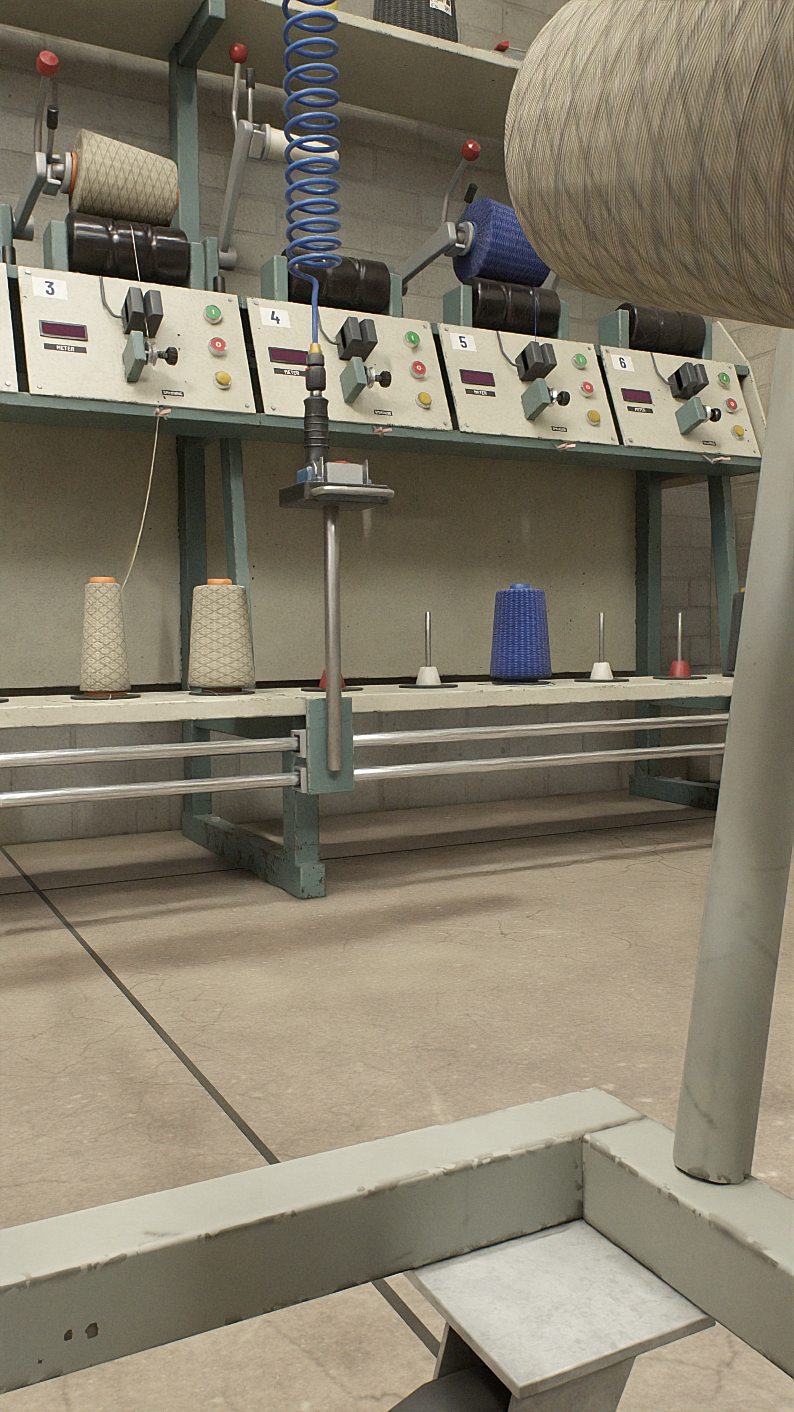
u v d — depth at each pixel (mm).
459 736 1686
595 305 2648
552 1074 976
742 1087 393
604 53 259
